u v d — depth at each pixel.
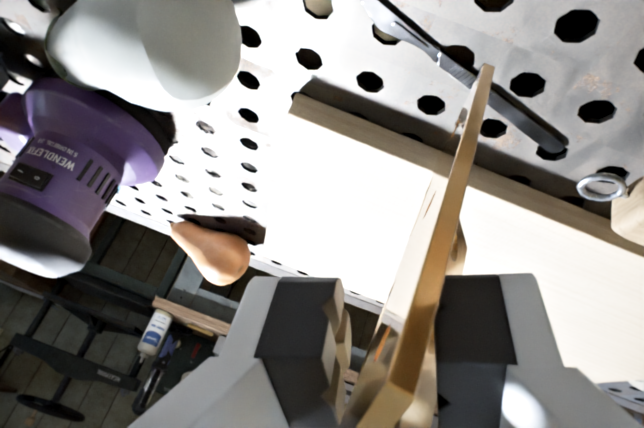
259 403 0.060
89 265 1.849
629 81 0.214
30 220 0.321
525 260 0.356
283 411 0.066
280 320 0.063
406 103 0.277
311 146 0.316
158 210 0.605
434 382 0.084
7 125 0.371
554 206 0.302
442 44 0.231
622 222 0.190
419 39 0.230
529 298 0.059
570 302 0.394
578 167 0.275
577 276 0.351
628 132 0.240
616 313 0.383
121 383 1.870
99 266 1.854
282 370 0.060
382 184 0.329
